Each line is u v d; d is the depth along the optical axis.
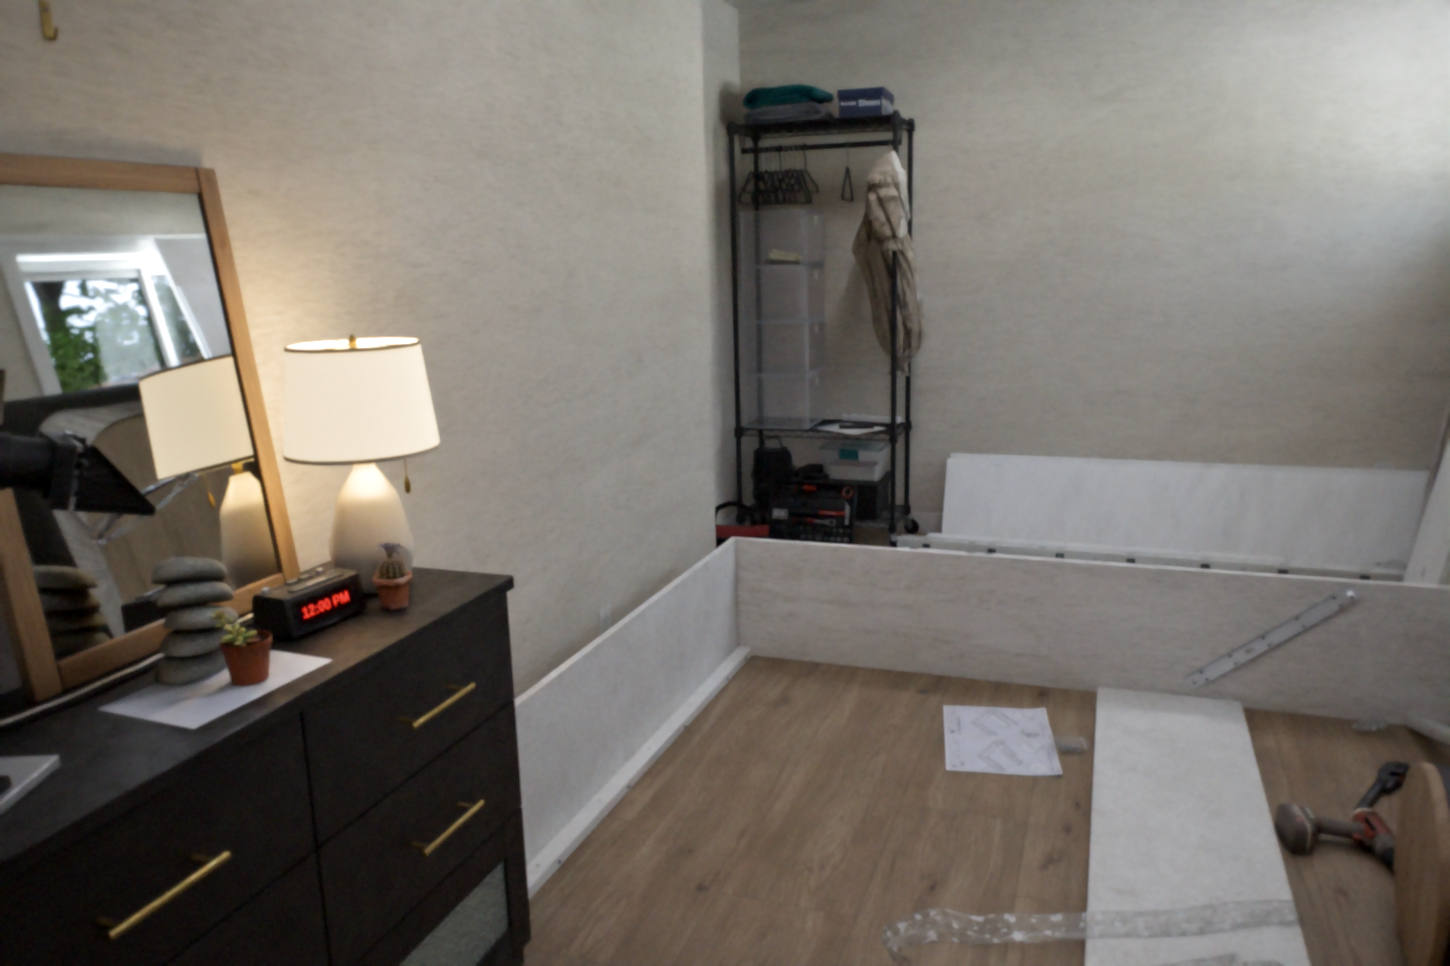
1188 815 2.593
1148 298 4.705
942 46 4.778
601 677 2.757
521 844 2.004
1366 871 2.386
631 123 3.235
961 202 4.886
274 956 1.410
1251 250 4.532
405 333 2.259
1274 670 3.172
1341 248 4.420
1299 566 4.358
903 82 4.865
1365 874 2.375
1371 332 4.445
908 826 2.620
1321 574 4.338
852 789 2.805
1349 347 4.483
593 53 2.986
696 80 3.701
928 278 5.005
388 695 1.609
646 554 3.494
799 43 4.984
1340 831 2.477
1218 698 3.242
